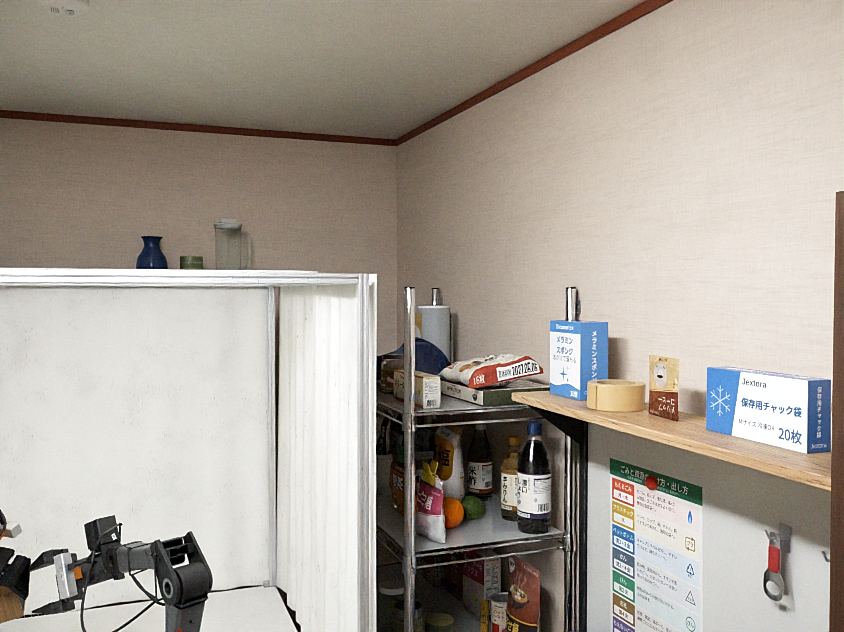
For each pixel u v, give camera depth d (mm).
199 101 2491
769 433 1173
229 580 2563
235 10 1680
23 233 2656
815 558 1220
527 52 1974
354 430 1692
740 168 1389
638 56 1660
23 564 1691
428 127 2777
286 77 2208
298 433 2262
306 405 2171
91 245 2732
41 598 2369
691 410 1515
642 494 1624
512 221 2203
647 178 1635
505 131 2238
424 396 1797
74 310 2380
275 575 2584
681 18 1532
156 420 2464
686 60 1519
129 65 2094
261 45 1919
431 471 1877
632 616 1661
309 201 3004
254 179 2927
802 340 1266
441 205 2694
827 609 1200
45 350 2352
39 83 2280
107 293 2414
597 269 1810
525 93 2125
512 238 2204
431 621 2107
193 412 2516
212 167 2872
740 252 1391
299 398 2254
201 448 2529
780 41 1303
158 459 2469
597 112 1804
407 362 1721
